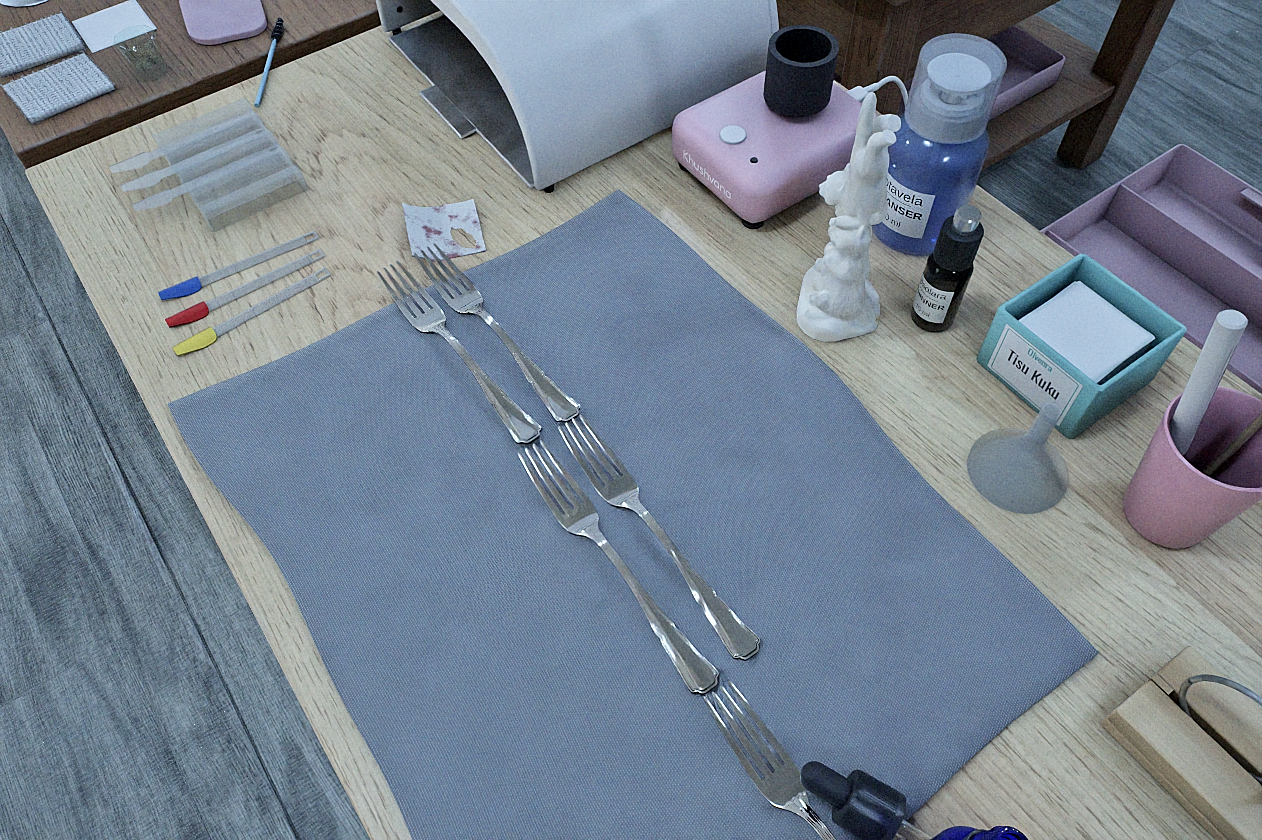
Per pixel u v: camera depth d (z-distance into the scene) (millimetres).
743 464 510
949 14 873
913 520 488
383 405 538
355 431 528
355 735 437
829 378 539
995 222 609
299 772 869
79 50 734
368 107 688
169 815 851
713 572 476
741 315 567
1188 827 406
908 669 445
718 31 635
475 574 478
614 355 554
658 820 411
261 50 730
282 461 516
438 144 664
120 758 880
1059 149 1294
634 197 630
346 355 557
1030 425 522
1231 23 1456
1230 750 408
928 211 563
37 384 1125
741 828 408
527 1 591
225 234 620
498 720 437
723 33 638
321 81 707
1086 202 1163
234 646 938
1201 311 1139
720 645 455
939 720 431
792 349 551
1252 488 417
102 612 961
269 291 591
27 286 1213
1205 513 440
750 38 651
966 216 497
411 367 552
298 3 763
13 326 1177
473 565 481
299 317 579
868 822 386
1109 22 1465
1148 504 463
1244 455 458
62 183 651
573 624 462
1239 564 473
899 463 506
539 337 562
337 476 512
